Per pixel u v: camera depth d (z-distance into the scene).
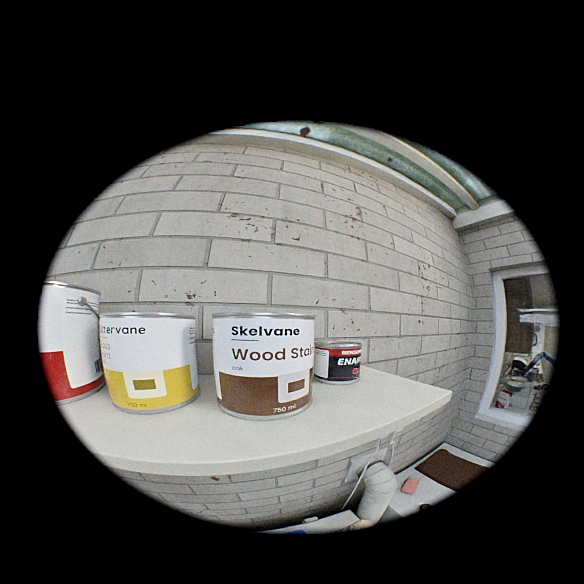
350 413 0.146
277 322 0.134
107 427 0.073
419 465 0.483
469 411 0.589
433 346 0.485
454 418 0.655
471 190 0.375
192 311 0.249
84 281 0.169
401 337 0.418
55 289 0.071
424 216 0.499
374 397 0.180
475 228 0.530
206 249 0.251
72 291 0.093
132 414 0.104
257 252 0.282
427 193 0.470
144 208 0.195
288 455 0.090
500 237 0.423
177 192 0.214
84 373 0.108
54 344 0.074
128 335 0.108
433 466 0.452
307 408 0.158
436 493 0.282
